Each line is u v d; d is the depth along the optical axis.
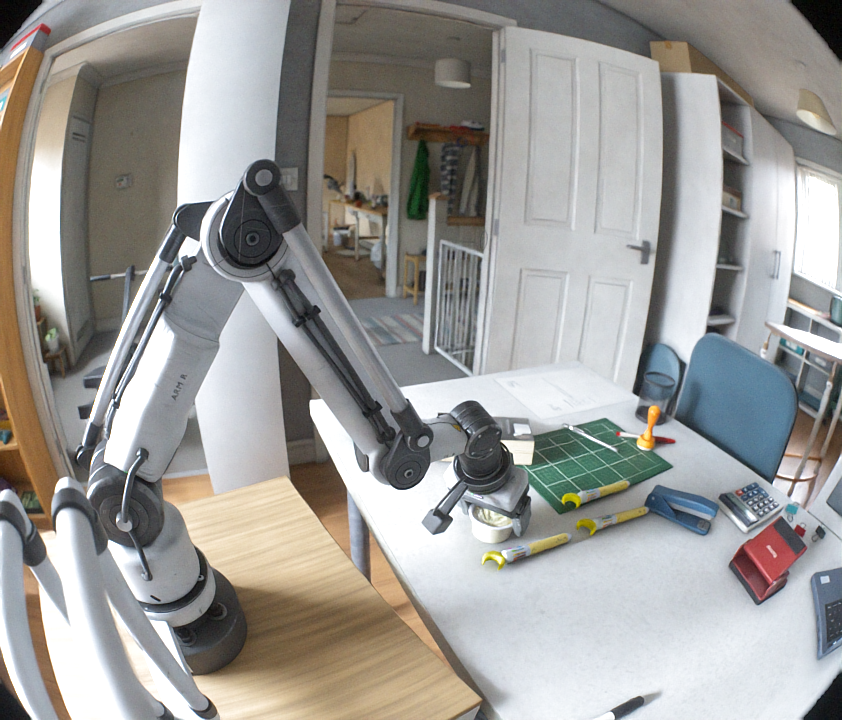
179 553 0.359
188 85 0.970
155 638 0.199
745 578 0.486
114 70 2.424
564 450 0.866
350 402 0.400
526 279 2.042
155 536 0.335
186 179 1.089
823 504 0.606
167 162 3.283
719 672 0.350
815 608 0.360
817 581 0.406
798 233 2.712
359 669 0.414
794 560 0.425
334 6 1.328
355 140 7.922
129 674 0.071
